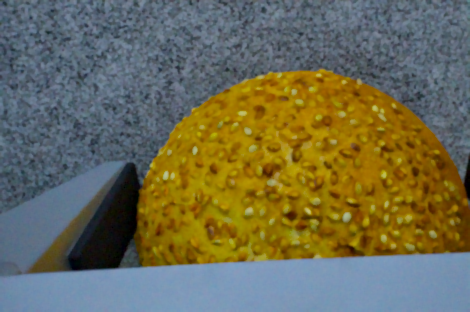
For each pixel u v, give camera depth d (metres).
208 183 0.072
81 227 0.071
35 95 0.096
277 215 0.069
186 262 0.073
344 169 0.070
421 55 0.101
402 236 0.072
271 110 0.075
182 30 0.095
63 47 0.094
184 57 0.097
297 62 0.099
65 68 0.095
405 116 0.081
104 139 0.099
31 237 0.063
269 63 0.098
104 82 0.096
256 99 0.077
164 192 0.076
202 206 0.071
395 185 0.072
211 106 0.082
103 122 0.098
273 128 0.072
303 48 0.098
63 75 0.095
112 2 0.093
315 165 0.070
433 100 0.104
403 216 0.072
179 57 0.096
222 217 0.070
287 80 0.080
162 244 0.076
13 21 0.092
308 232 0.069
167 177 0.077
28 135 0.097
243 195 0.069
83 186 0.081
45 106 0.096
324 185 0.069
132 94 0.097
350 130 0.073
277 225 0.069
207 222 0.071
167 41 0.096
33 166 0.098
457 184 0.083
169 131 0.100
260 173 0.069
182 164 0.076
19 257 0.058
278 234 0.069
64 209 0.072
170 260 0.075
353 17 0.098
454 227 0.079
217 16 0.095
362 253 0.071
